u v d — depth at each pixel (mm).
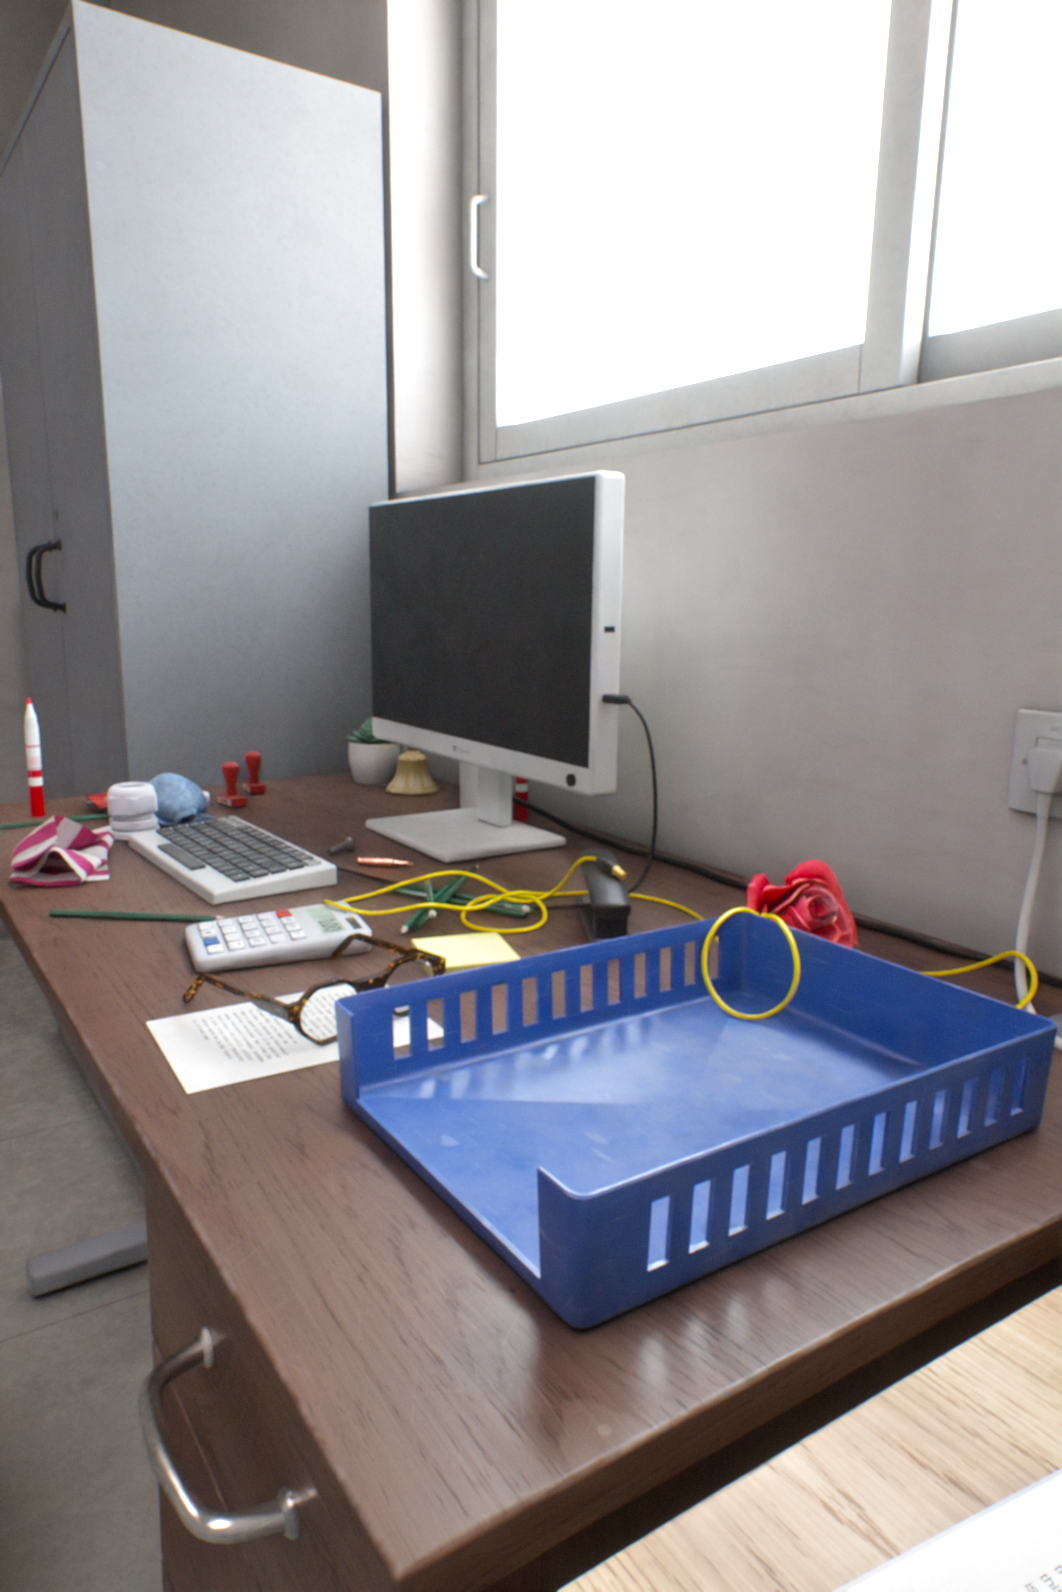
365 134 1695
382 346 1765
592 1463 386
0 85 2856
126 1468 1291
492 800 1348
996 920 947
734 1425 425
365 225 1717
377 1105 636
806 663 1100
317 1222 526
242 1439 557
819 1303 472
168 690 1664
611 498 1060
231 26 2241
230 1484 585
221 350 1626
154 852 1201
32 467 2062
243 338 1641
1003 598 913
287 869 1109
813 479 1071
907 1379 429
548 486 1119
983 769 943
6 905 1040
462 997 816
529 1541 372
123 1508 1237
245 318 1638
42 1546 1191
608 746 1110
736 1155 480
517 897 1065
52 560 1991
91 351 1574
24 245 1898
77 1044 759
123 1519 1223
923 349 1152
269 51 2093
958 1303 503
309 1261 496
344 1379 424
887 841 1036
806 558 1088
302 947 887
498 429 1789
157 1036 739
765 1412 435
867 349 1164
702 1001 803
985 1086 585
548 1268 459
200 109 1560
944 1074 561
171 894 1081
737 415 1332
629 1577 342
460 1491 373
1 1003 2693
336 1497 381
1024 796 904
